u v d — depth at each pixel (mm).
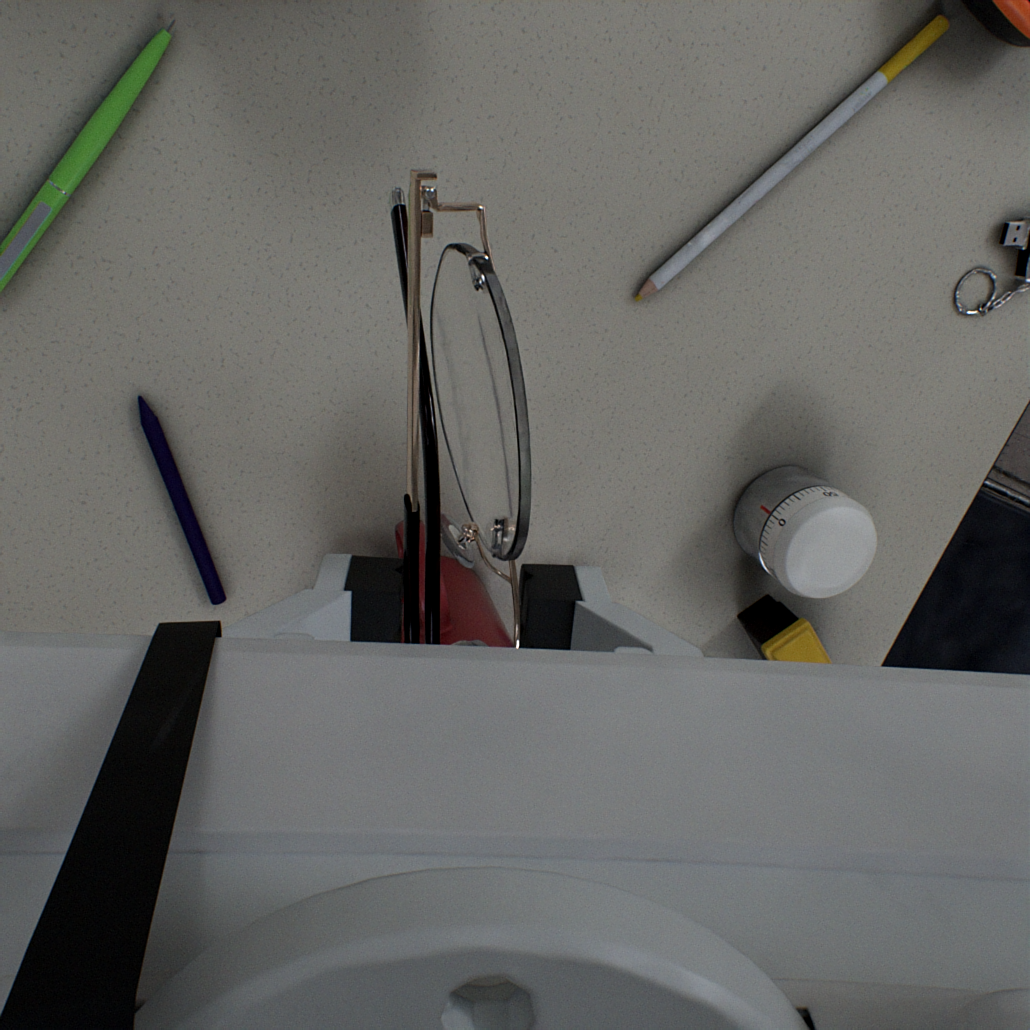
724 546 602
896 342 579
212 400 485
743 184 516
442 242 485
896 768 113
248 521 513
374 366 500
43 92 420
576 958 68
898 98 522
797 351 563
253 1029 68
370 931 68
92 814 84
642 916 73
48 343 456
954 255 567
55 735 106
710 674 127
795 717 120
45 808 96
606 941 69
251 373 485
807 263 544
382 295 487
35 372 459
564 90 474
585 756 109
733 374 558
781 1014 75
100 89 424
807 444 590
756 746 114
